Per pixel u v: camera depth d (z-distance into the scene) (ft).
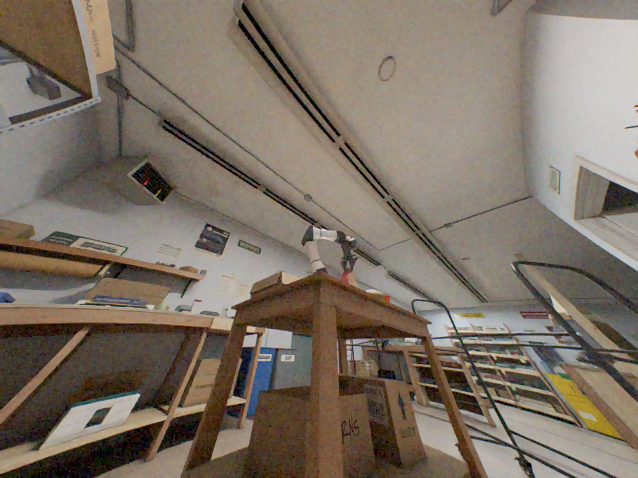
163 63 5.665
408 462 2.921
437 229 11.320
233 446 5.110
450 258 13.873
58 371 6.021
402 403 3.357
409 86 5.728
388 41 5.056
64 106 3.514
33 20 3.230
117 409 5.093
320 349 1.842
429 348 3.915
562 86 4.854
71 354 5.939
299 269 14.010
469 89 5.858
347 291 2.590
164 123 6.764
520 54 5.430
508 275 16.453
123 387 6.008
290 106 5.910
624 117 4.213
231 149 7.502
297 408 2.336
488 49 5.291
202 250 9.551
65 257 6.753
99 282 6.302
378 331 4.944
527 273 15.925
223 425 6.561
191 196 9.807
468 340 23.023
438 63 5.393
